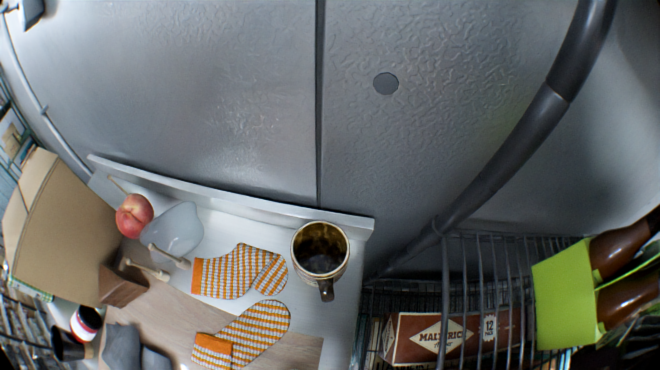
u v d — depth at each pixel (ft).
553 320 0.366
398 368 1.384
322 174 0.890
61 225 0.471
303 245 1.072
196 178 1.150
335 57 0.478
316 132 0.702
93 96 0.643
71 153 1.246
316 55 0.481
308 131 0.704
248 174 0.994
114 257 0.897
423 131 0.615
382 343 1.310
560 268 0.440
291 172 0.916
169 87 0.603
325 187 0.967
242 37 0.451
